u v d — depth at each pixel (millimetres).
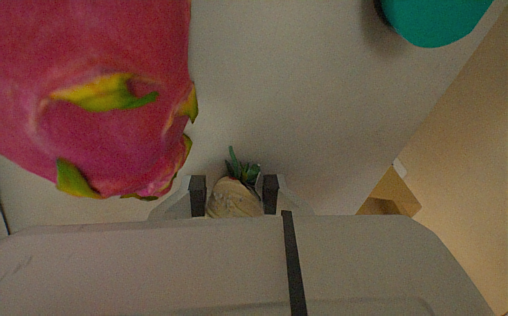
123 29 57
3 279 85
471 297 91
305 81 141
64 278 87
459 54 147
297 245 103
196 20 115
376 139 175
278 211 154
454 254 812
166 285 87
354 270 96
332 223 115
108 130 63
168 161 90
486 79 790
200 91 135
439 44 118
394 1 105
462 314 86
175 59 74
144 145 74
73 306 80
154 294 84
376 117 164
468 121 823
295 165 178
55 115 55
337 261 99
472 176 791
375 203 641
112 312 79
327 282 91
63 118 56
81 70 52
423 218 923
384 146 180
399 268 99
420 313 88
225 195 148
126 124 65
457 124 854
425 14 110
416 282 94
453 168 847
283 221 111
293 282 80
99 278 88
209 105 141
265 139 160
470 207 786
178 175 166
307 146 169
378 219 120
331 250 103
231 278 90
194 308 82
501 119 739
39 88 51
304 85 143
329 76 142
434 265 101
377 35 133
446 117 892
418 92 158
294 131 160
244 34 122
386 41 136
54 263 91
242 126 152
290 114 152
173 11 70
